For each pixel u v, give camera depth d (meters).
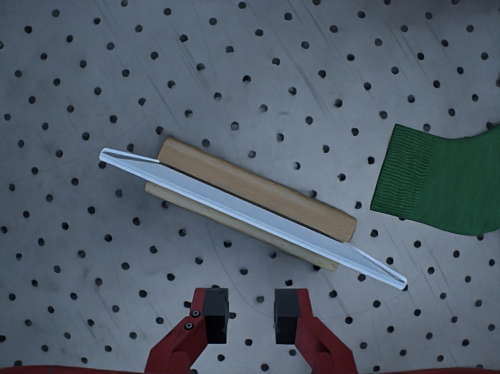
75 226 0.241
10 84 0.235
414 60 0.238
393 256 0.245
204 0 0.234
